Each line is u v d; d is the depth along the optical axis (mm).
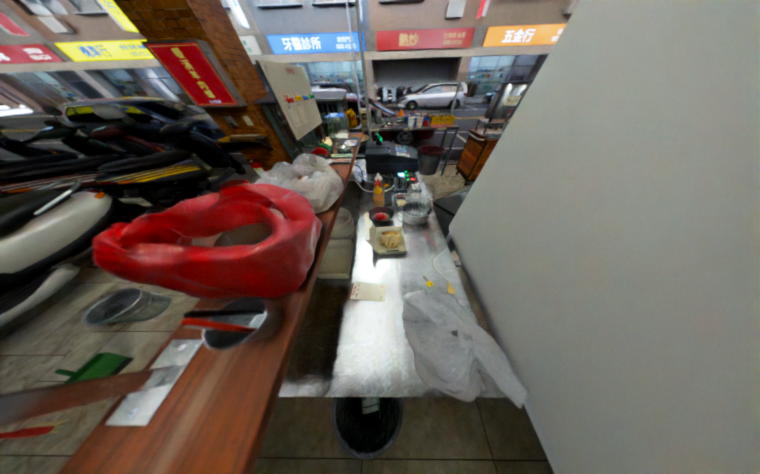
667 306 201
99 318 1086
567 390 319
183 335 265
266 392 214
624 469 244
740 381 161
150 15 1368
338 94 2012
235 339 235
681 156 188
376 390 398
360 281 614
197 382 223
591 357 279
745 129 154
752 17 150
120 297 1189
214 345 204
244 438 187
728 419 167
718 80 166
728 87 161
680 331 193
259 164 2496
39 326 1214
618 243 241
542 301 363
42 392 147
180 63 1542
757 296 152
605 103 250
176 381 224
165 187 1989
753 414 155
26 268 1151
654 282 210
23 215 1122
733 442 165
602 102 253
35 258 1167
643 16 211
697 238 180
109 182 1568
